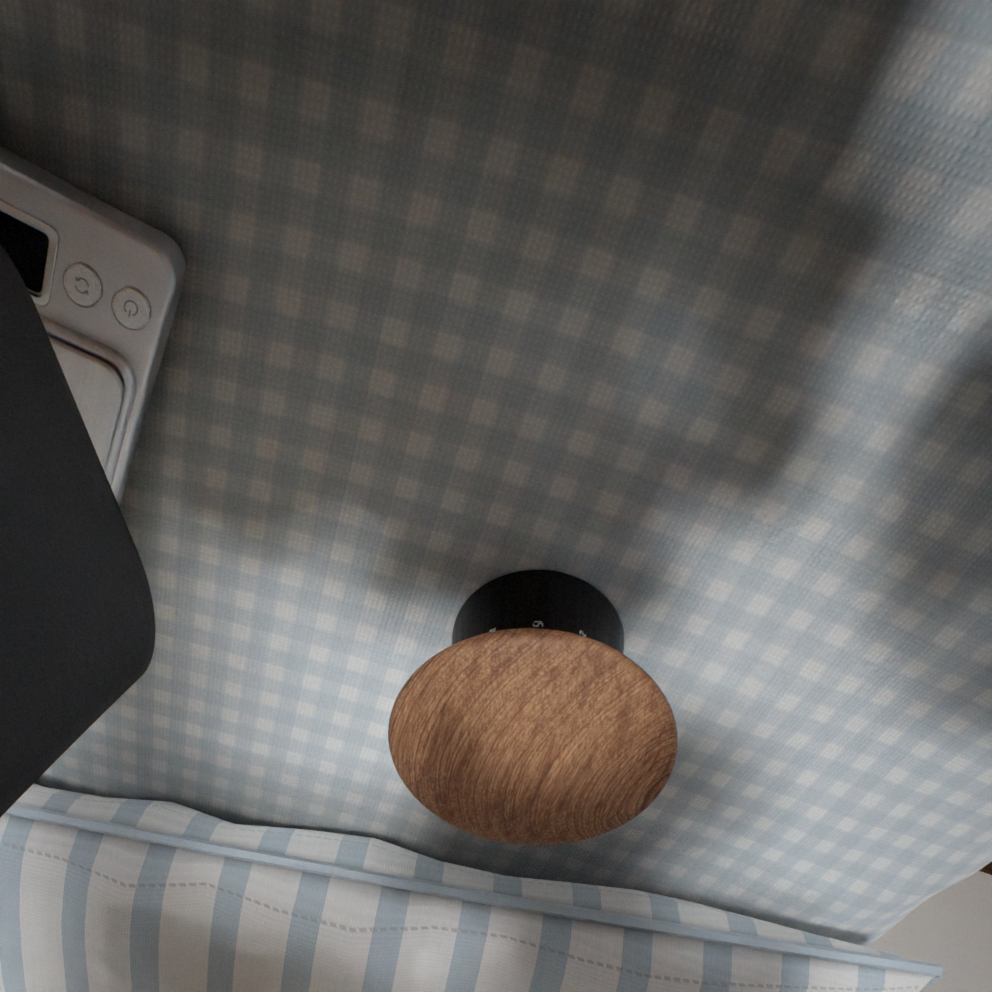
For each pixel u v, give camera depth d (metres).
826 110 0.162
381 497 0.265
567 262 0.195
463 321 0.214
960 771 0.296
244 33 0.171
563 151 0.176
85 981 0.370
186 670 0.348
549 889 0.345
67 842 0.355
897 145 0.164
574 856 0.392
